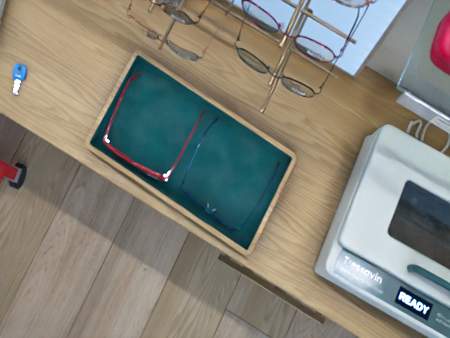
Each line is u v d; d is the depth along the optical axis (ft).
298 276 3.464
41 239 5.875
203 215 3.478
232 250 3.473
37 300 5.791
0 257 5.837
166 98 3.571
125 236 5.905
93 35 3.634
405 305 3.116
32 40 3.617
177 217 3.491
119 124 3.540
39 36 3.622
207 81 3.614
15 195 5.929
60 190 5.949
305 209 3.521
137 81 3.581
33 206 5.918
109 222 5.920
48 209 5.919
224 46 3.649
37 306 5.783
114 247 5.886
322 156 3.570
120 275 5.849
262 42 3.661
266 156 3.539
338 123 3.602
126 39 3.637
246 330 5.811
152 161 3.514
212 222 3.474
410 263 3.072
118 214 5.934
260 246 3.482
